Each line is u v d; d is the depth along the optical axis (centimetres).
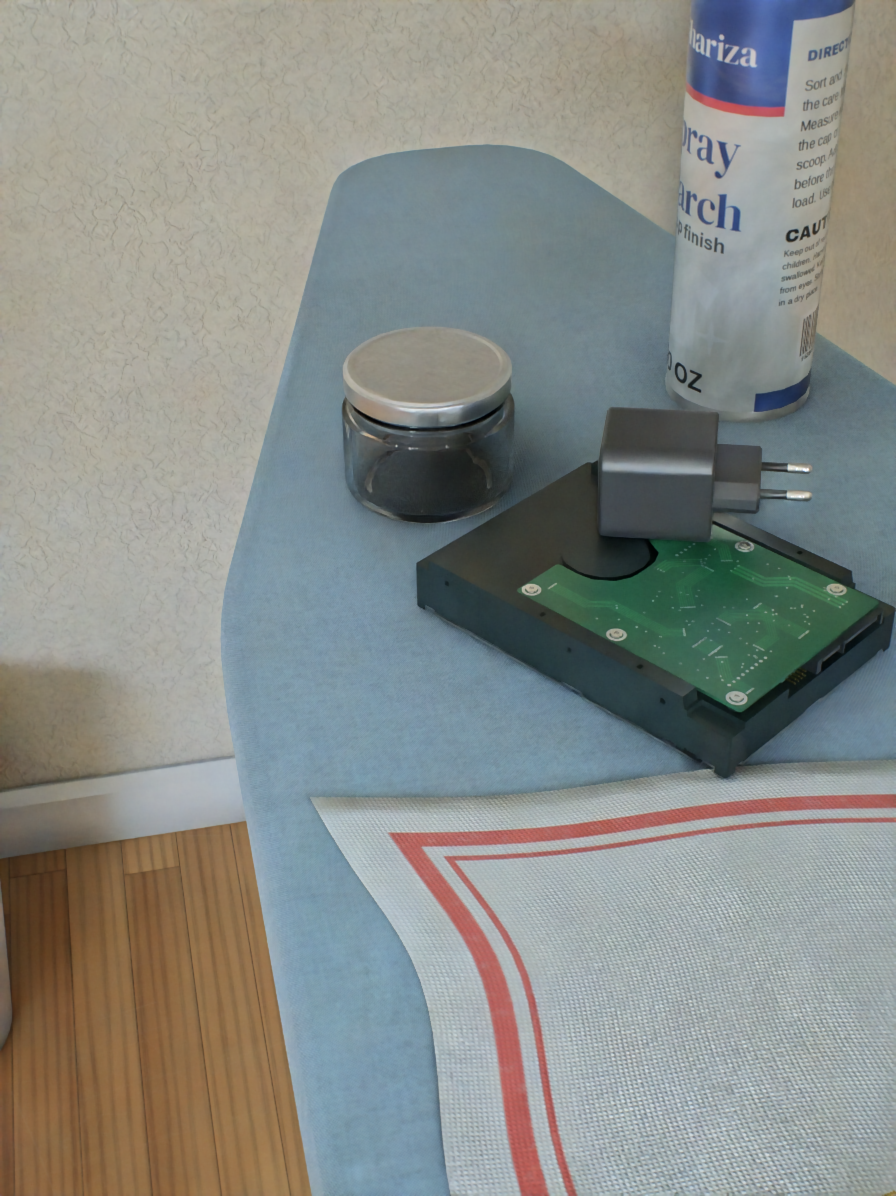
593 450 77.7
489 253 94.2
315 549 71.8
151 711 177.5
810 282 76.6
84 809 181.4
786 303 76.4
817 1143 48.2
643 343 85.7
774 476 75.8
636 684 61.0
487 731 62.4
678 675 60.7
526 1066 50.4
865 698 63.6
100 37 138.6
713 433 65.9
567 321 87.7
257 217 149.8
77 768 179.7
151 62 140.6
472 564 66.9
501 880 56.4
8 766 177.7
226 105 143.8
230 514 166.1
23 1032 164.3
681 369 79.8
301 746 61.9
